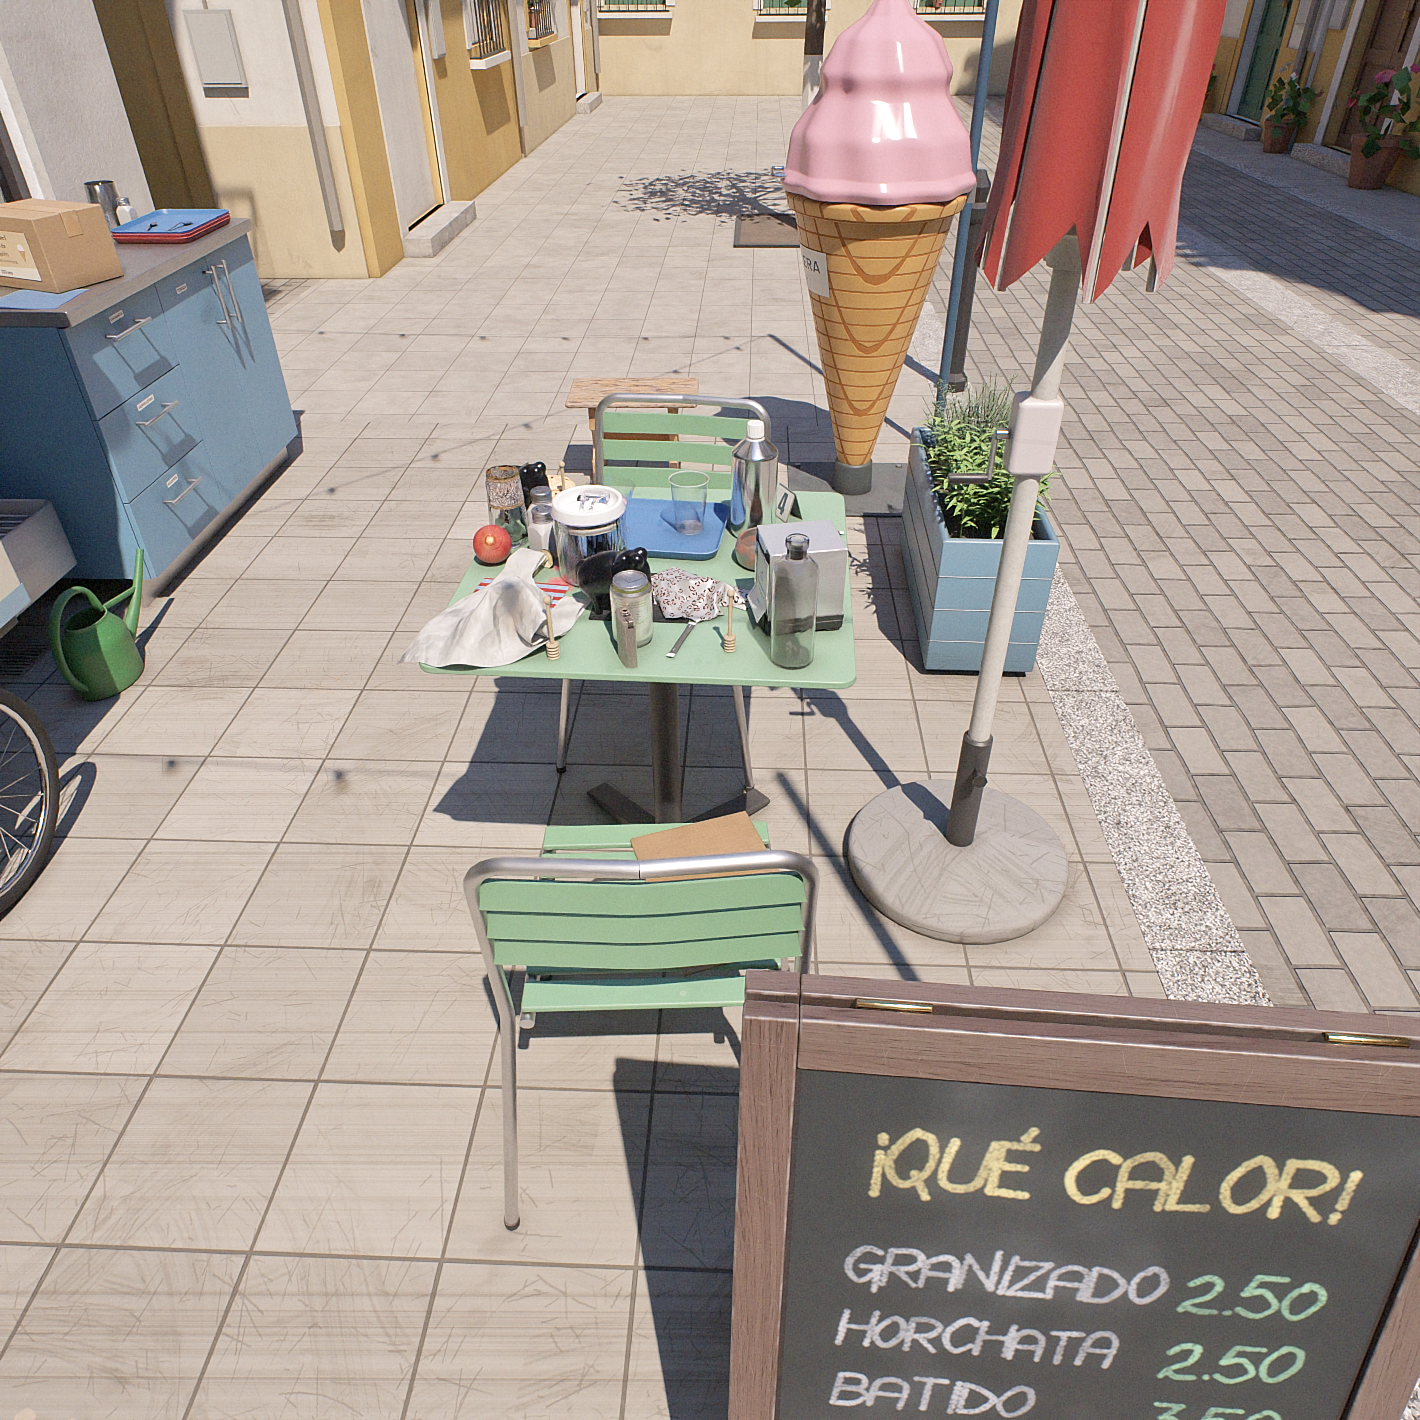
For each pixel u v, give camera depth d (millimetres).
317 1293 1563
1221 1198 836
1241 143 10911
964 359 4714
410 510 3776
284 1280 1579
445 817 2427
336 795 2492
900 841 2251
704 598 1757
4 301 2766
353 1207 1670
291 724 2725
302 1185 1701
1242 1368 911
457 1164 1728
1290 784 2511
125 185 3828
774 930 1300
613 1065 1881
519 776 2547
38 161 3384
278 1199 1682
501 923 1279
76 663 2740
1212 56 1311
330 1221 1652
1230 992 2007
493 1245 1619
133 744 2660
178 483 3268
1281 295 6079
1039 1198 854
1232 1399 927
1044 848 2246
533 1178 1708
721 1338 1509
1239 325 5599
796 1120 846
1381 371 4969
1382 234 7363
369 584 3332
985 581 2688
